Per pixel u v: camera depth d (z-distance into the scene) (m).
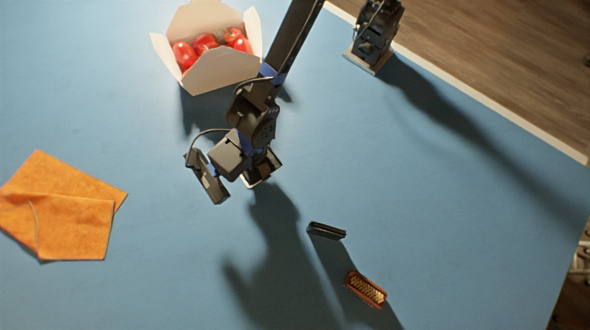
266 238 0.637
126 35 0.821
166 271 0.604
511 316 0.602
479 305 0.606
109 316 0.570
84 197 0.649
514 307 0.608
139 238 0.625
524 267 0.638
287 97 0.770
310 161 0.707
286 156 0.709
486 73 1.793
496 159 0.731
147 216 0.643
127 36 0.820
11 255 0.602
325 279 0.612
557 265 0.643
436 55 1.828
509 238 0.660
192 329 0.568
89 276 0.594
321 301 0.596
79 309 0.572
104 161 0.684
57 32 0.814
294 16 0.377
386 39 0.707
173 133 0.718
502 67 1.816
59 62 0.778
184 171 0.684
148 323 0.569
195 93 0.747
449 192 0.694
